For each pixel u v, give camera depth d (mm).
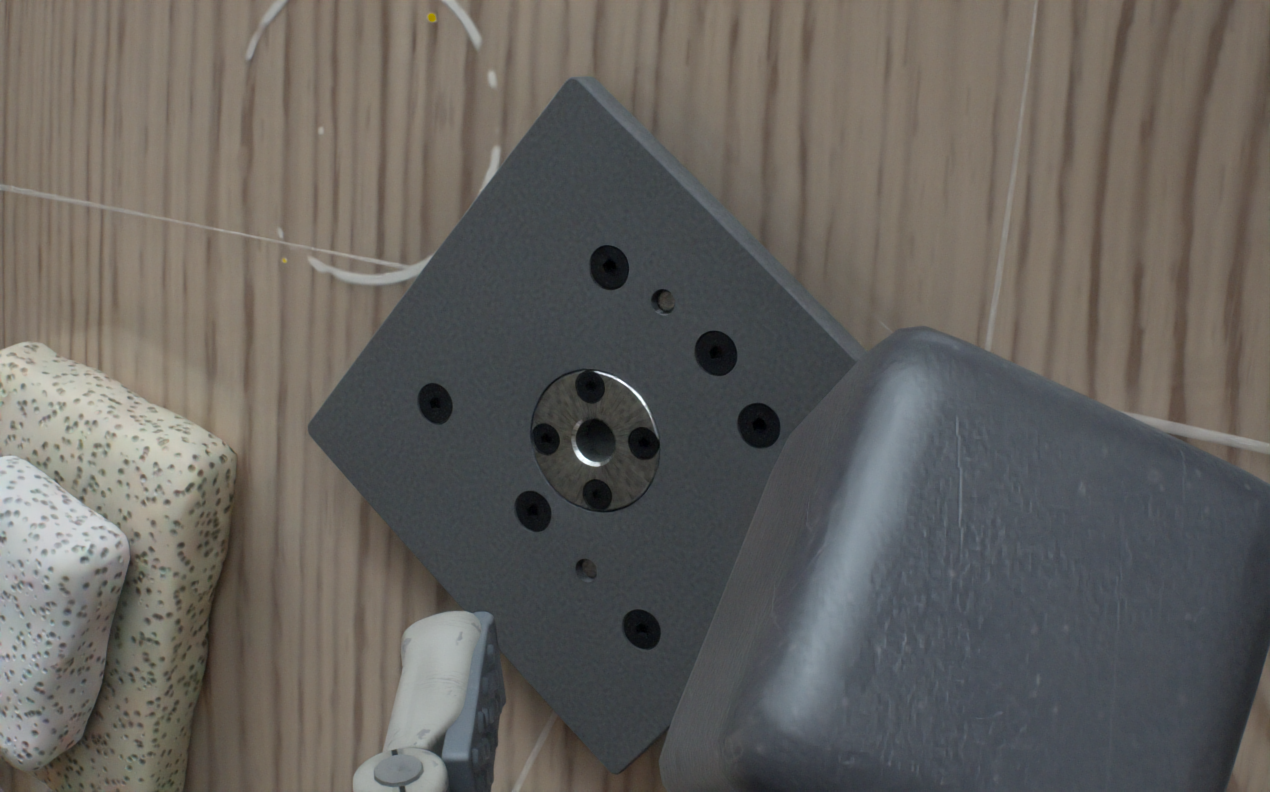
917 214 277
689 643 294
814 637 70
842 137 281
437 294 304
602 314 290
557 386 296
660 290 286
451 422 308
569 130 286
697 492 288
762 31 284
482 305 300
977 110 269
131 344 364
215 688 373
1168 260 260
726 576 288
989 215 272
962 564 71
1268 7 244
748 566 85
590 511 298
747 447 282
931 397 73
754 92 287
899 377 74
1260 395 256
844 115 280
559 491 300
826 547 72
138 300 361
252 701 368
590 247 288
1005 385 74
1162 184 258
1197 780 70
